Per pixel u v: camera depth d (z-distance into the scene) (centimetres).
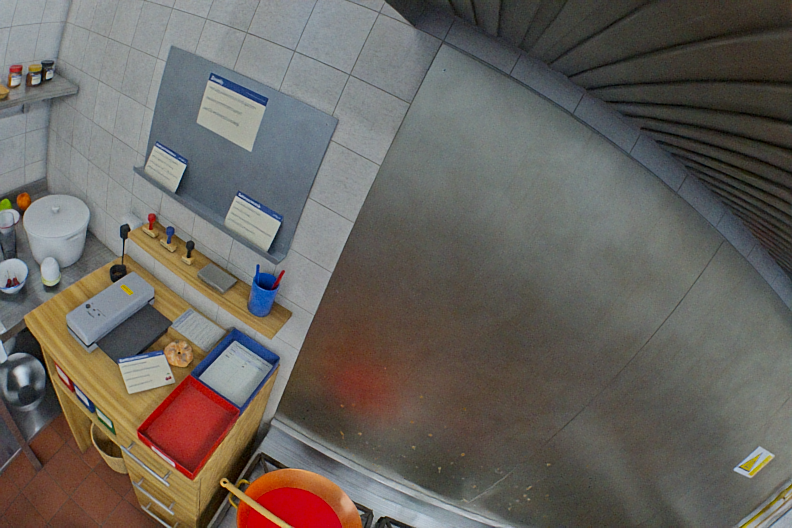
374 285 93.0
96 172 102.7
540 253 80.8
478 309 89.4
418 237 85.7
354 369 105.3
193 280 92.5
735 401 82.4
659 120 46.9
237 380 98.6
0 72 63.4
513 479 111.5
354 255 91.0
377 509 121.1
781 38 9.2
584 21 30.6
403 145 78.4
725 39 14.4
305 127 81.0
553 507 114.8
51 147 105.2
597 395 91.7
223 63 79.2
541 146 72.1
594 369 88.8
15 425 75.3
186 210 98.4
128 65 84.3
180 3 74.3
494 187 77.6
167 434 74.2
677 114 35.7
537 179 74.9
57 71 90.9
